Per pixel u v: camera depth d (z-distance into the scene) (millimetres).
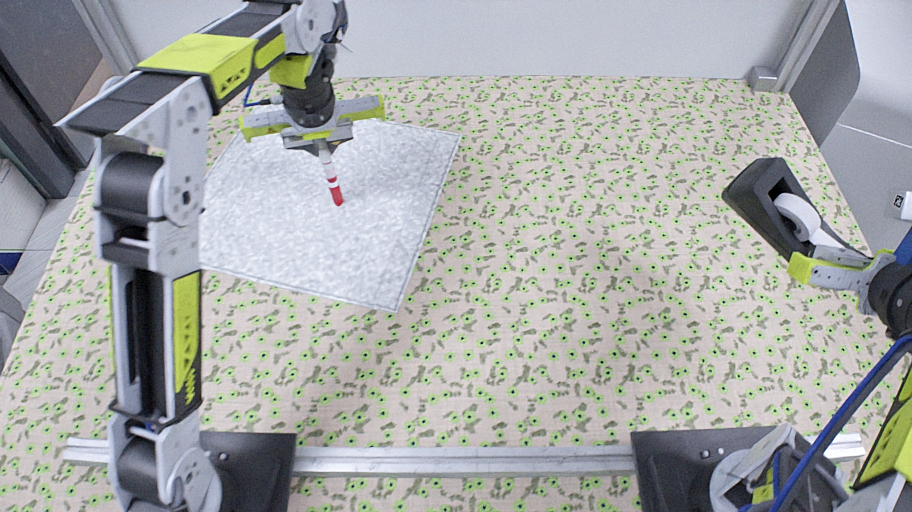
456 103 995
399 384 692
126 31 936
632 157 913
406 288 773
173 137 366
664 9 911
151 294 446
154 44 963
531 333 730
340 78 1041
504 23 942
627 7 911
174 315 410
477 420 665
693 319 739
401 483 624
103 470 630
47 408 673
